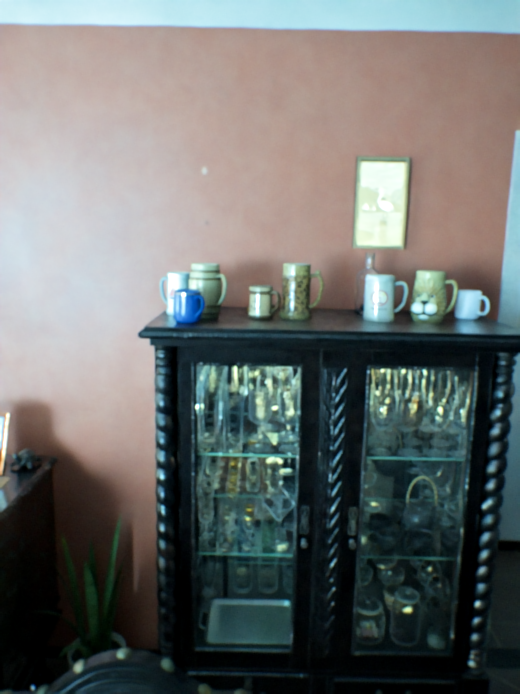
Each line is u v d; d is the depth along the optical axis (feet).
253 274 7.404
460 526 6.267
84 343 7.580
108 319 7.520
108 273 7.410
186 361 5.913
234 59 6.933
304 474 6.133
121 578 8.203
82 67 6.957
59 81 6.987
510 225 7.248
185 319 5.909
